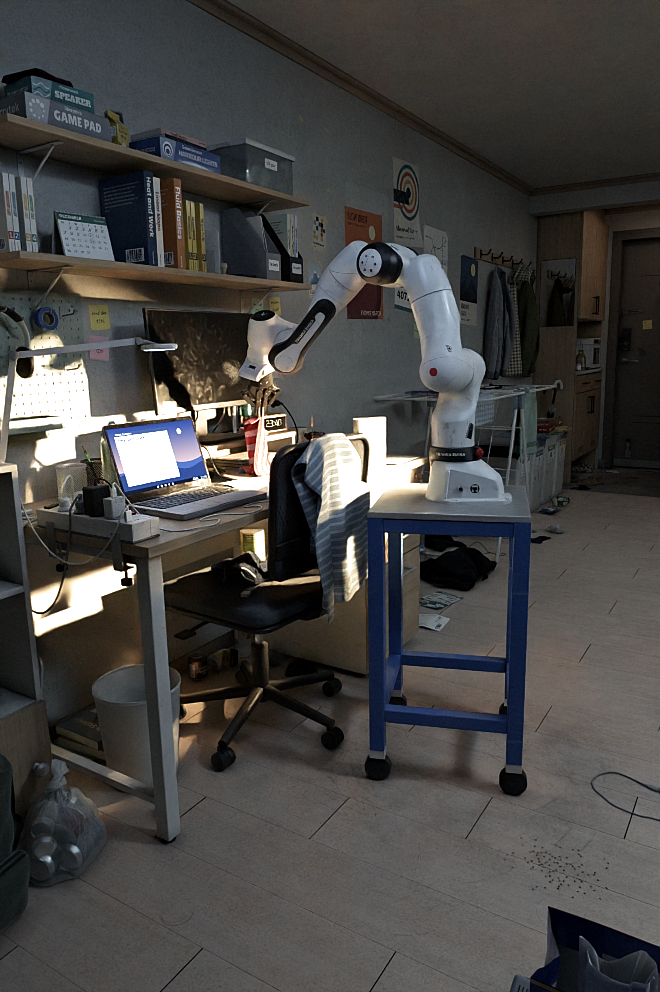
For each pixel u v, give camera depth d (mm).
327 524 1830
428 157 3889
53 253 1861
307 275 3008
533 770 1915
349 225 3255
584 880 1512
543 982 790
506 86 3236
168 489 1934
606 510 4919
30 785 1665
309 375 3085
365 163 3330
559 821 1705
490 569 3555
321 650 2547
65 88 1761
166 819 1633
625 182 5045
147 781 1843
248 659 2650
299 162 2890
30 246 1736
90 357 2096
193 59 2342
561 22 2596
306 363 3058
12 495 1588
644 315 6327
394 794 1825
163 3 2212
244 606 1893
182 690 2415
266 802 1803
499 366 4860
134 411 2261
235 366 2451
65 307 1991
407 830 1686
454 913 1432
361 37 2698
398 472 2438
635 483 5908
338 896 1485
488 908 1443
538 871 1543
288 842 1653
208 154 2172
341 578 1941
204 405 2312
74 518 1589
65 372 2008
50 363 1966
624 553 3895
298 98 2847
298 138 2871
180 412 2216
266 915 1437
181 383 2218
